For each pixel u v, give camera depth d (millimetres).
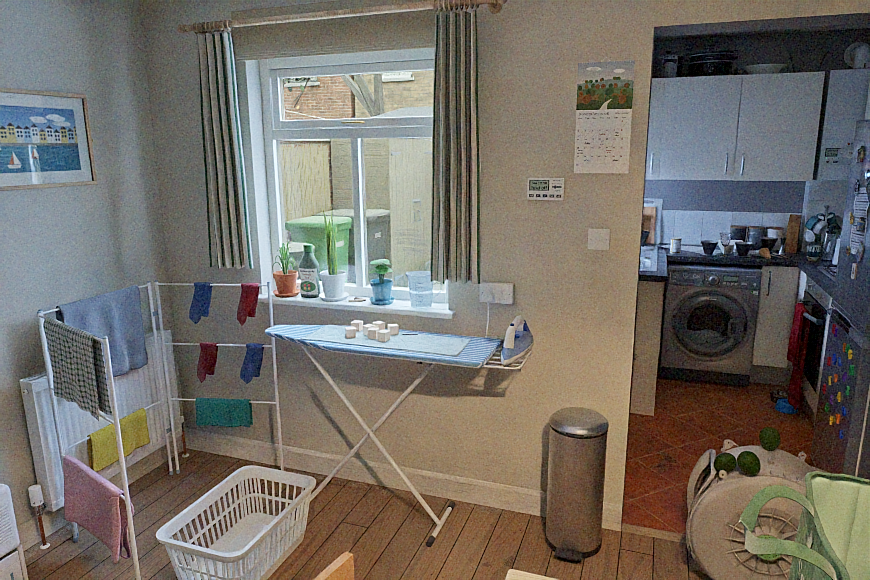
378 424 2783
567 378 2667
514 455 2833
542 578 1332
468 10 2478
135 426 2968
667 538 2661
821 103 4233
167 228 3245
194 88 3002
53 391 2523
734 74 4259
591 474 2458
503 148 2549
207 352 3053
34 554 2592
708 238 4788
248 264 2975
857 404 2634
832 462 2868
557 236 2551
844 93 4044
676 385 4376
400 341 2625
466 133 2477
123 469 2205
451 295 2770
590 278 2541
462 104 2429
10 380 2523
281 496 3020
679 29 2322
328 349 2580
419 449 3002
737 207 4679
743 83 4214
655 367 3812
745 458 2145
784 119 4176
